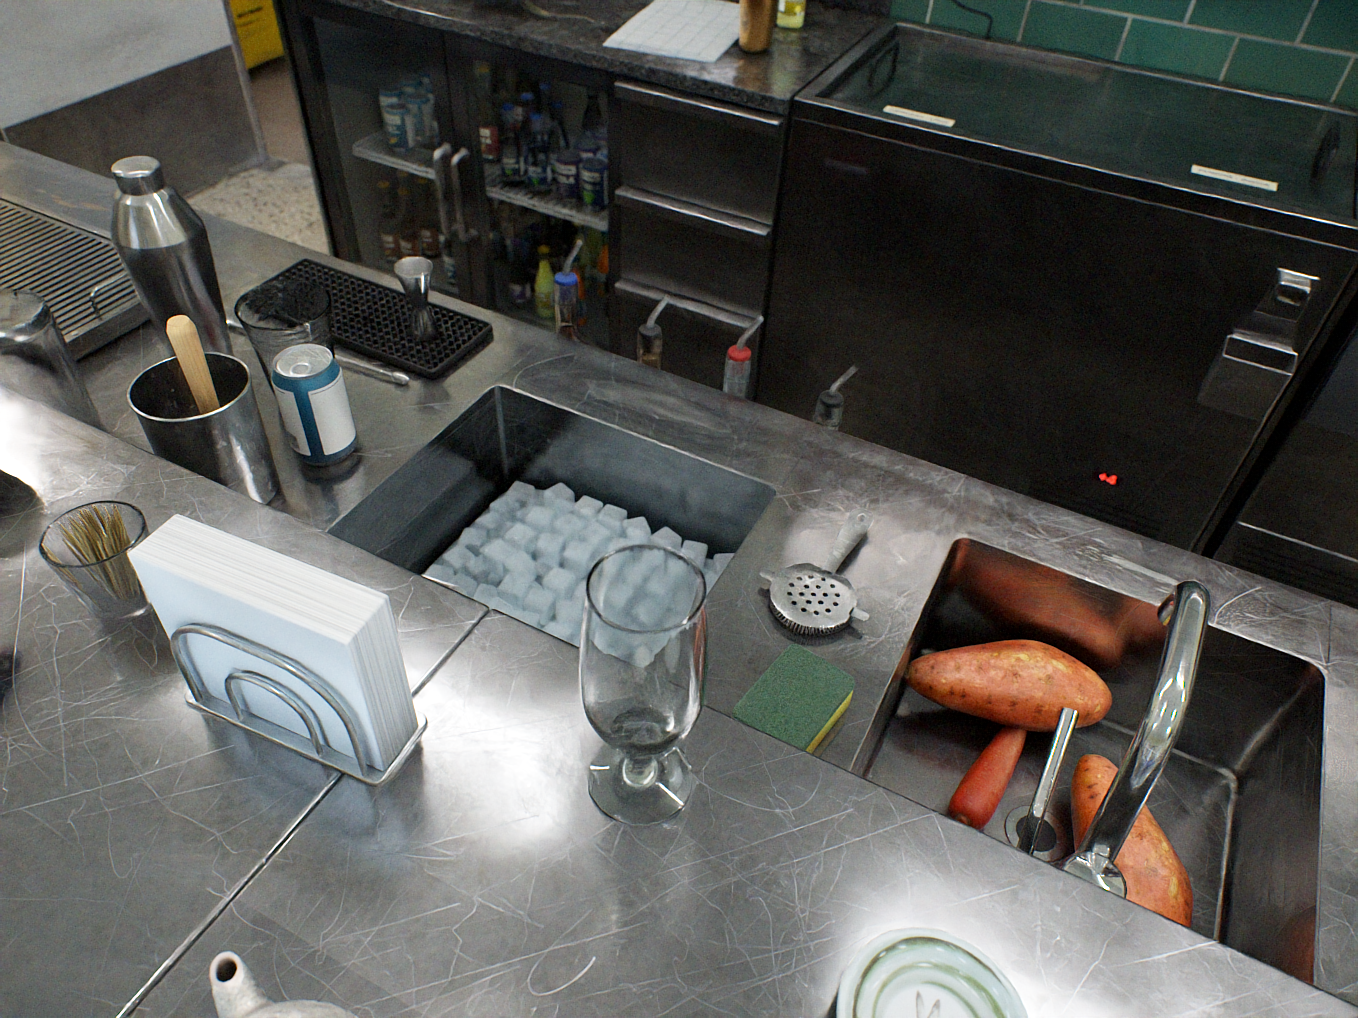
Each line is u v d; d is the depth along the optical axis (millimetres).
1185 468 1885
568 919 541
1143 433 1882
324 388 956
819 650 875
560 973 520
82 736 610
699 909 548
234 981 445
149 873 550
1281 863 818
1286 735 920
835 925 545
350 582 541
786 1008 513
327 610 526
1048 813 968
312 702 574
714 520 1106
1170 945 546
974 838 587
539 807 588
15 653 653
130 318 1168
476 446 1150
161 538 559
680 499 1111
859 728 817
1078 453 1972
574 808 589
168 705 629
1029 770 1004
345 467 1022
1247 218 1579
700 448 1070
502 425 1178
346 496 990
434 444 1070
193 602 554
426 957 523
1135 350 1792
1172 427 1848
